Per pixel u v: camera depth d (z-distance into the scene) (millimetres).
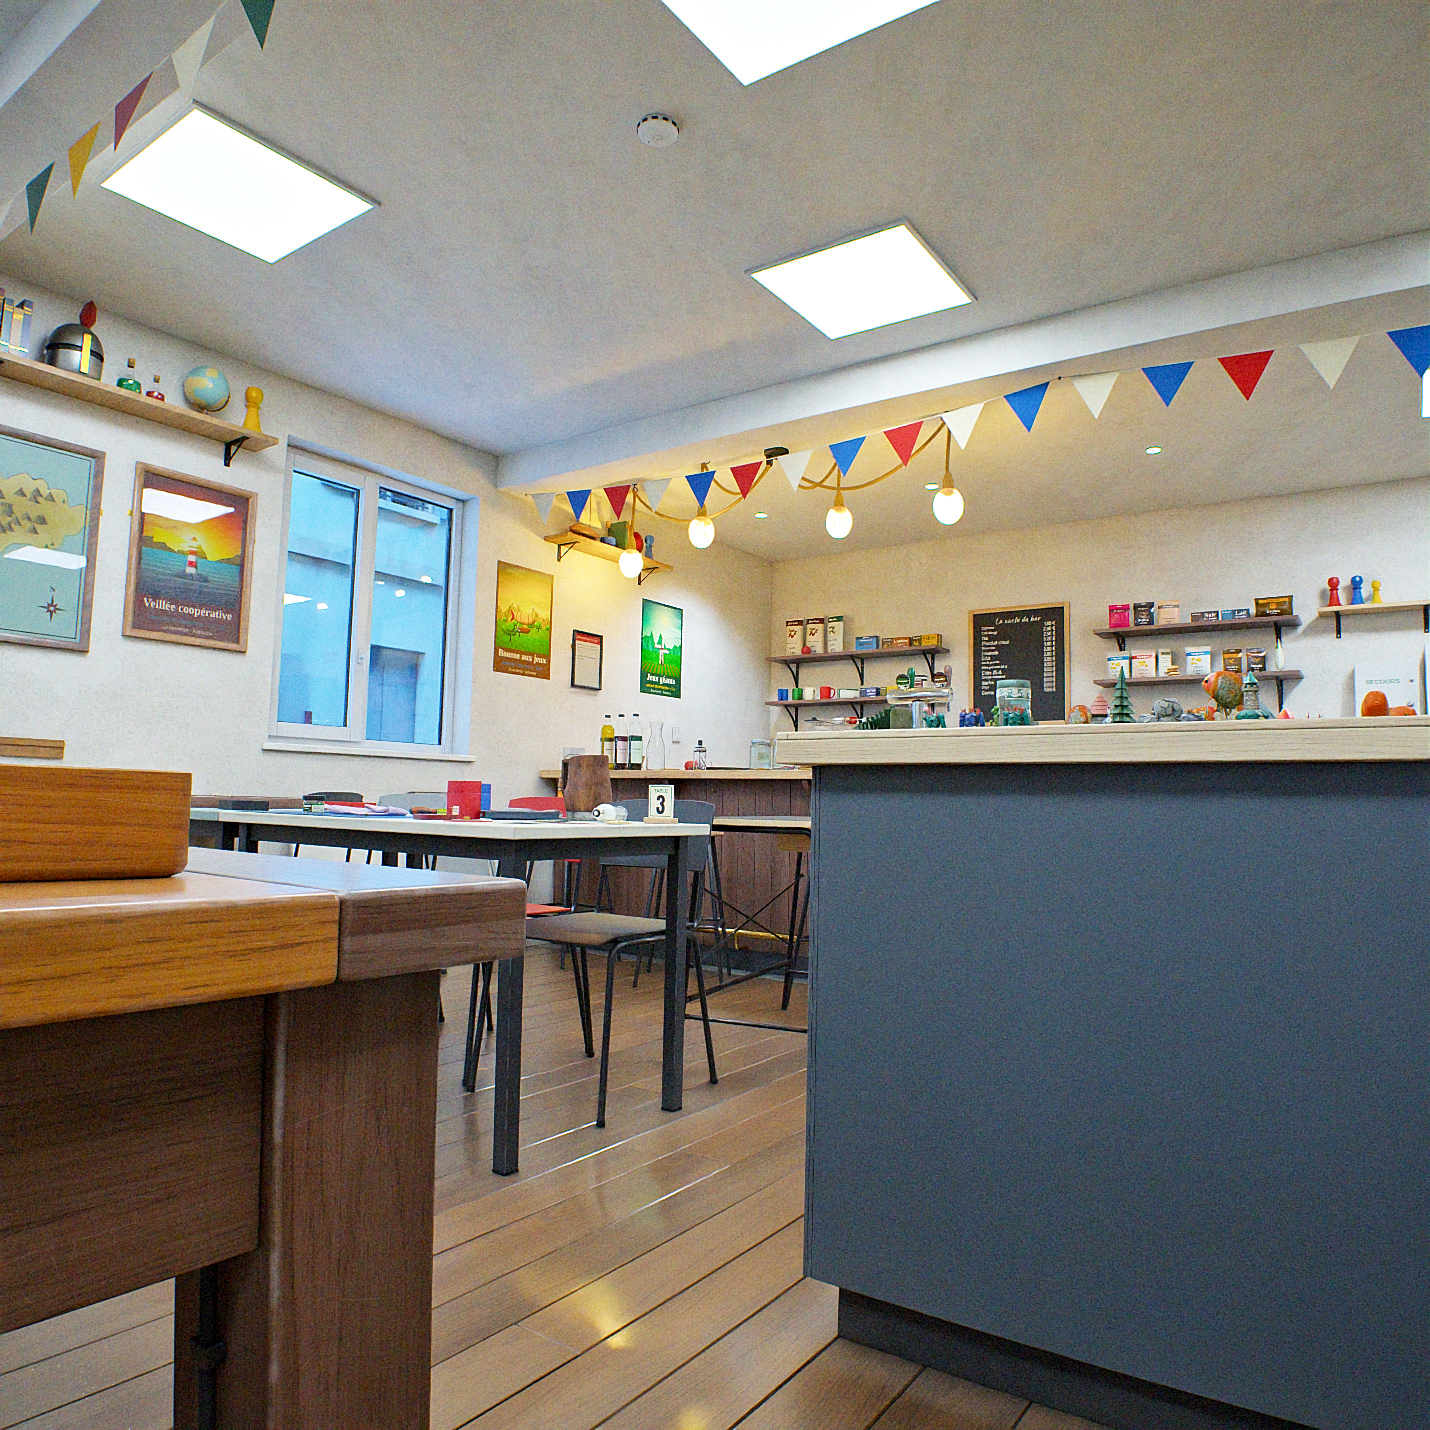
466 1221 1848
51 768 417
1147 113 2506
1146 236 3074
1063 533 6283
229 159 2743
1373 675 5127
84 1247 366
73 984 333
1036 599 6353
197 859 582
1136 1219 1218
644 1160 2203
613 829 2340
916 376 3917
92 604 3596
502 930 496
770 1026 2964
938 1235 1363
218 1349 433
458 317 3735
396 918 444
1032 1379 1301
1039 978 1314
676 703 6517
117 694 3683
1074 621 6203
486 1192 1992
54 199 2938
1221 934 1192
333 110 2563
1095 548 6161
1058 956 1302
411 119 2603
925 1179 1381
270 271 3394
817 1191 1475
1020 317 3639
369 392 4454
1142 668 5831
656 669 6355
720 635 6947
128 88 2211
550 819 2662
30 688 3435
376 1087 467
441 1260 1684
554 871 5528
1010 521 6295
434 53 2357
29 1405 1201
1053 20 2207
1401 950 1083
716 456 4712
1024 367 3664
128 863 440
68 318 3552
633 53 2356
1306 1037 1130
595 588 5906
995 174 2795
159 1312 1458
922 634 6789
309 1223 435
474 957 481
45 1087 359
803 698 7289
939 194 2902
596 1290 1597
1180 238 3075
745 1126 2455
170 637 3833
